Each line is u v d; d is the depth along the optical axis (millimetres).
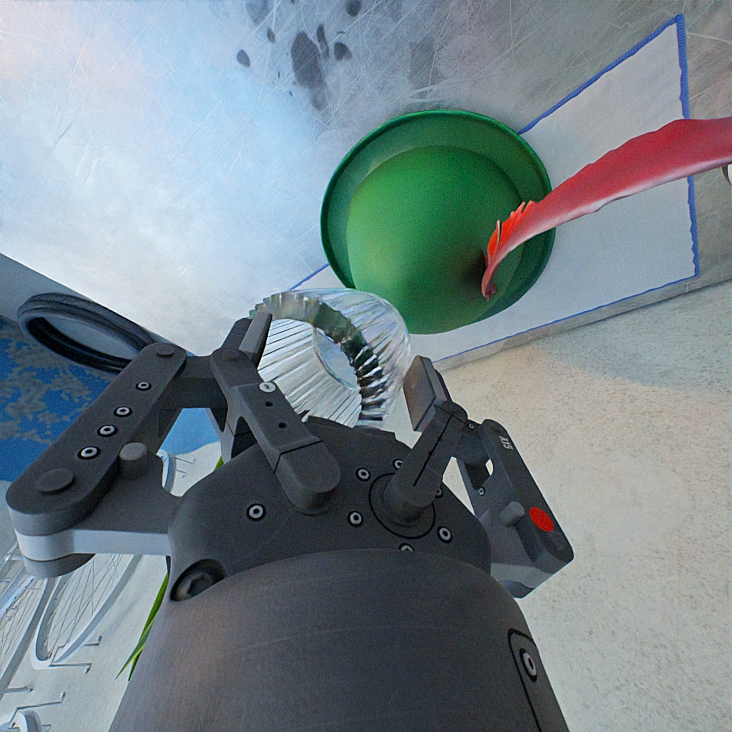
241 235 374
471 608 50
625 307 399
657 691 258
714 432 310
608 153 86
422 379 160
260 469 85
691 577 275
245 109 274
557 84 242
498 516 111
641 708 259
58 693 821
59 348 2144
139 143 306
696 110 248
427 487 89
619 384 379
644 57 227
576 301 399
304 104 267
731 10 210
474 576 56
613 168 78
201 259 409
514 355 489
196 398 113
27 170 342
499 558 98
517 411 440
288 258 394
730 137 60
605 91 242
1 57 269
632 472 330
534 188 294
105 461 72
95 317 1846
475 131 265
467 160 269
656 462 323
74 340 2216
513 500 112
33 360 2109
